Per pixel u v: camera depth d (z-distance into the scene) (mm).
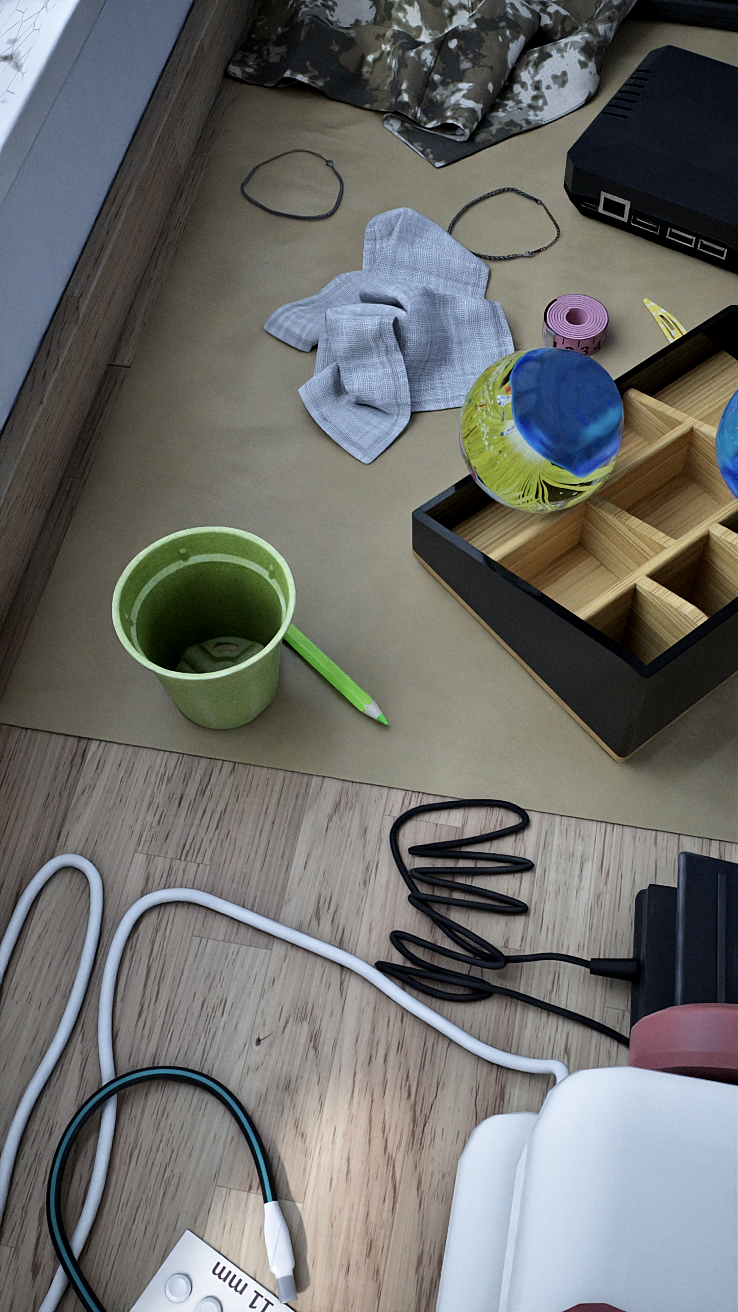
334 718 717
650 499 770
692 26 1034
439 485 799
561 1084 351
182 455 818
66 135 787
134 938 657
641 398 776
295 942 648
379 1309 565
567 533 736
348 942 652
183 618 720
